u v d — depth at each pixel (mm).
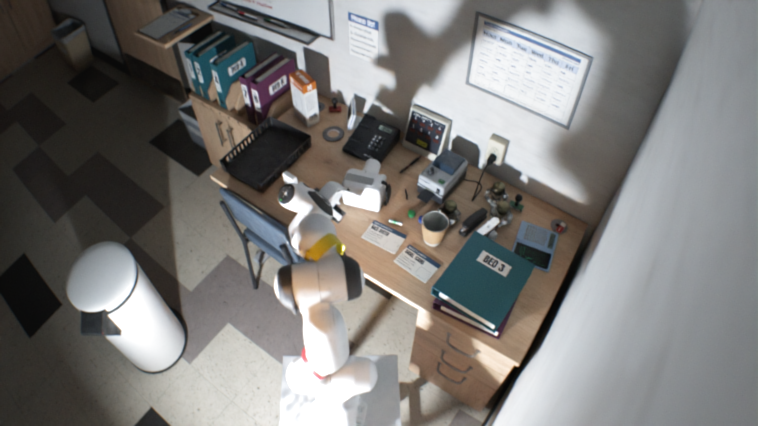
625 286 653
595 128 1623
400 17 1823
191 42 2543
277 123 2220
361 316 2456
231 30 2529
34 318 2330
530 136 1834
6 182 3013
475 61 1754
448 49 1795
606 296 784
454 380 1919
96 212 2850
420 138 2113
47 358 2183
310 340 1123
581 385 584
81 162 3142
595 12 1341
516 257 1699
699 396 223
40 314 2351
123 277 1771
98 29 3659
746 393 172
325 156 2145
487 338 1605
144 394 2123
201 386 2178
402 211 1954
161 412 2072
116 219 2818
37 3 3848
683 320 324
